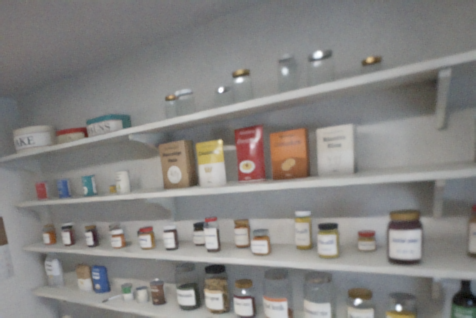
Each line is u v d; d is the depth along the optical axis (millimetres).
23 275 2418
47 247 2158
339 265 1176
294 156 1272
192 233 1783
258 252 1381
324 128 1206
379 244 1309
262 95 1425
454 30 1058
